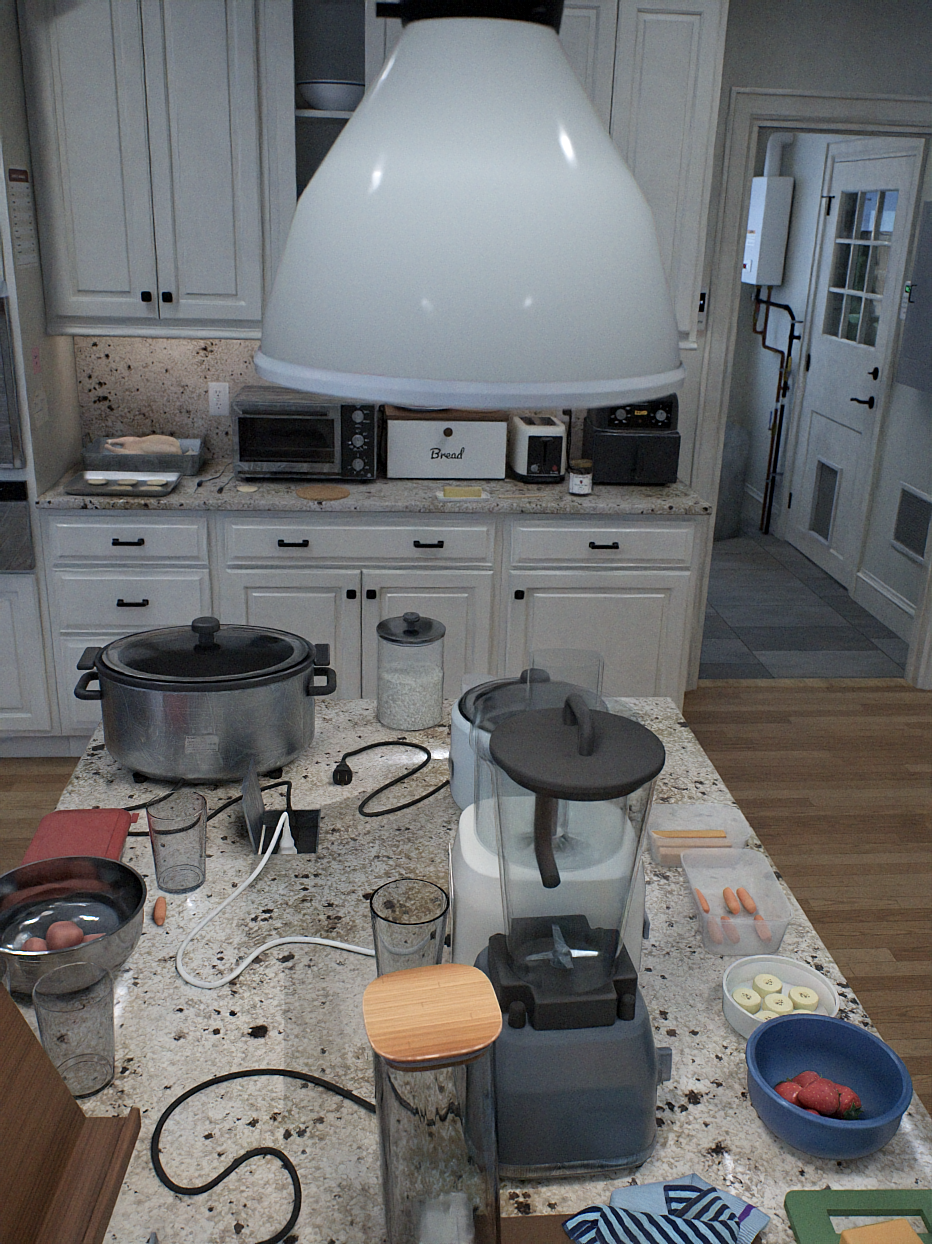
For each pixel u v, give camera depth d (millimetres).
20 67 3259
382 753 1893
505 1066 1024
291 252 566
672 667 3786
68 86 3283
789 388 6582
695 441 4155
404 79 539
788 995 1315
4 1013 1037
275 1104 1148
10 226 3168
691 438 4170
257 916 1449
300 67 3626
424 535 3552
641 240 556
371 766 1847
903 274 5143
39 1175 1006
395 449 3747
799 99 3786
